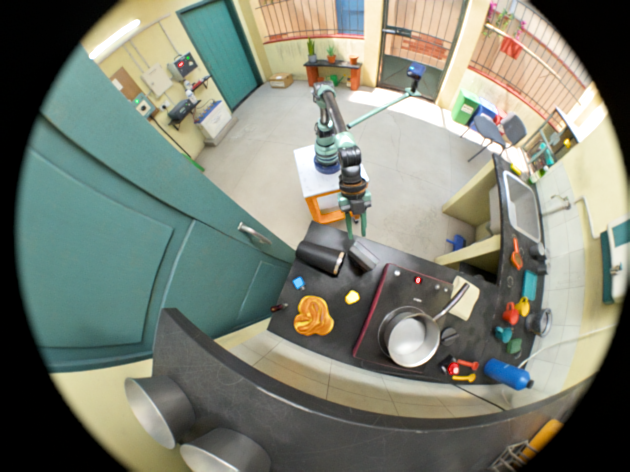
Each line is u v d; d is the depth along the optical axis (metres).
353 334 0.561
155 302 0.232
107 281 0.127
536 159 1.339
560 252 0.378
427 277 0.535
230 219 0.397
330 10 1.757
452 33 1.336
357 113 2.065
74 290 0.066
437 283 0.524
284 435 0.074
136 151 0.135
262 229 0.564
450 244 1.425
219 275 0.416
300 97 2.329
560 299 0.301
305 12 1.902
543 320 0.342
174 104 1.385
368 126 1.962
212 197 0.317
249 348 0.407
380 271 0.621
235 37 1.548
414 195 1.614
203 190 0.287
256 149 2.023
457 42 0.962
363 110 2.079
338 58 1.940
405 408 0.284
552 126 0.816
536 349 0.328
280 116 2.201
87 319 0.080
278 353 0.451
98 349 0.087
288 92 2.433
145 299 0.204
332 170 0.932
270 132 2.101
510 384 0.237
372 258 0.499
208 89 1.746
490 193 0.844
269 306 0.881
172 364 0.097
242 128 2.226
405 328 0.489
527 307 0.412
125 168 0.128
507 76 1.362
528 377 0.187
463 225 1.461
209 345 0.111
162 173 0.191
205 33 1.093
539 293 0.450
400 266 0.617
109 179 0.113
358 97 2.200
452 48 1.099
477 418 0.061
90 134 0.060
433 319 0.415
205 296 0.376
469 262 0.940
